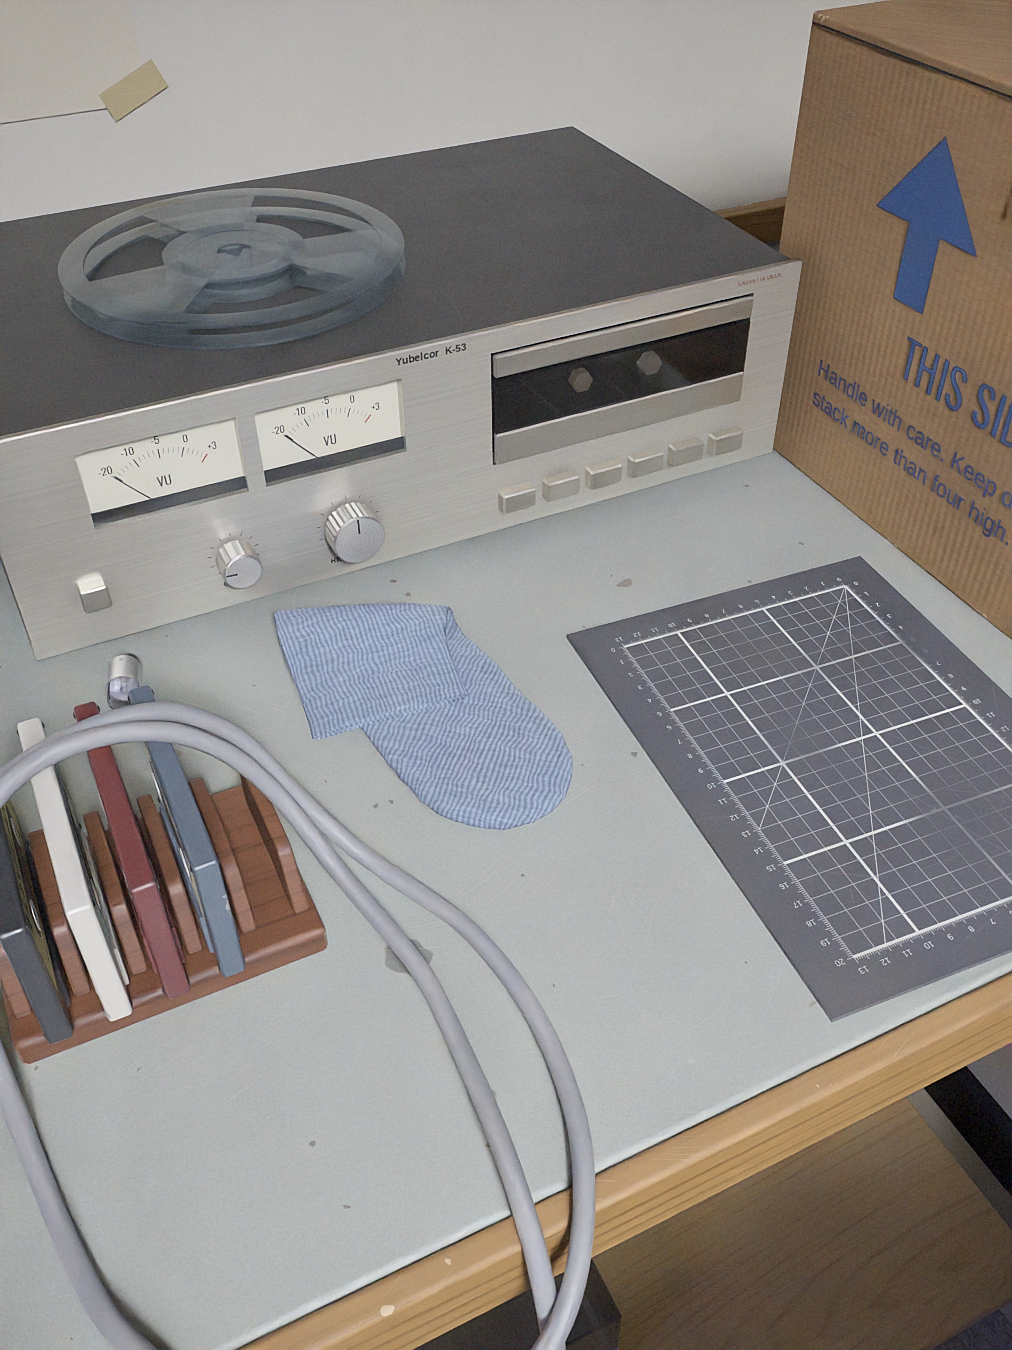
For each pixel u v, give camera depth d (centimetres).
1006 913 47.9
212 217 69.7
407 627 59.6
